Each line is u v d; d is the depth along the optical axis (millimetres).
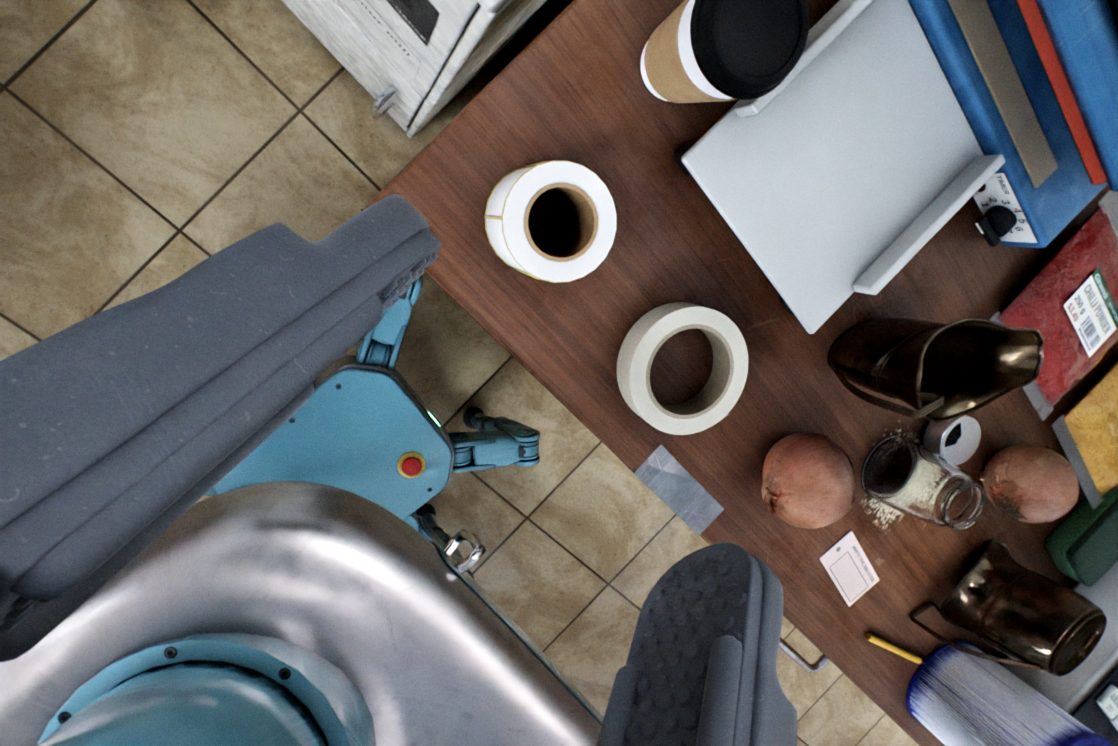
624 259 444
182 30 1045
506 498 1462
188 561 318
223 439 60
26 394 50
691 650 107
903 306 533
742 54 323
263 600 322
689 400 490
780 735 94
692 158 399
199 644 307
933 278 535
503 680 393
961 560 645
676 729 97
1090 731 569
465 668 378
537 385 1412
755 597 109
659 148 430
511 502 1469
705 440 506
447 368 1339
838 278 455
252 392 64
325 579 336
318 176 1166
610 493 1546
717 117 437
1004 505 579
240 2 1059
